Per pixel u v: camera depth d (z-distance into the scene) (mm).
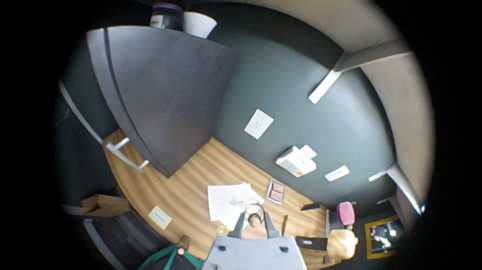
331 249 105
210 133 430
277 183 484
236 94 308
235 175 429
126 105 61
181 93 144
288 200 441
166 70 87
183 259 295
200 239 197
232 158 485
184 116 196
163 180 272
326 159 292
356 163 221
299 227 320
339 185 322
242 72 250
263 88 258
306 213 414
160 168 203
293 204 432
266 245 51
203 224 239
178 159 281
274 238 58
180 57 89
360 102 130
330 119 212
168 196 247
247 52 202
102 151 281
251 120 342
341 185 315
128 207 421
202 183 341
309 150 303
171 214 213
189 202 271
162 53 63
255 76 244
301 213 405
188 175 336
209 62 145
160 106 118
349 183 282
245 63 228
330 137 241
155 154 163
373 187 194
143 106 88
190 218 235
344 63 95
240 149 482
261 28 140
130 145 261
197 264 327
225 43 200
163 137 165
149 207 185
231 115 375
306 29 99
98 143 234
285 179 479
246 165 493
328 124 224
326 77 149
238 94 305
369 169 187
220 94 280
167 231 166
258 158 465
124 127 71
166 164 224
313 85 187
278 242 52
